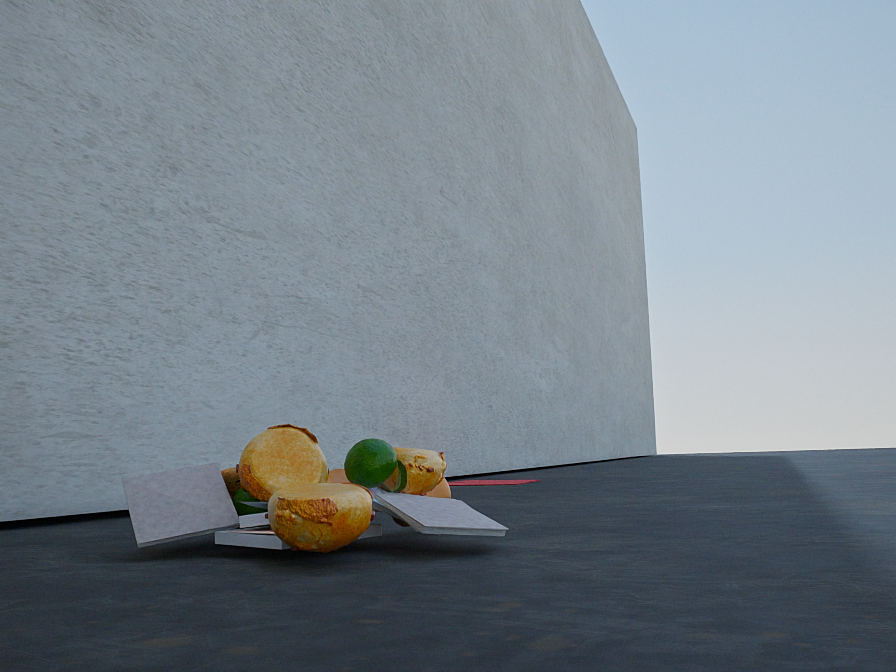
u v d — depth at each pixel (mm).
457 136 3078
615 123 6817
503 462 3307
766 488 1743
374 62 2432
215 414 1613
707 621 459
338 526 706
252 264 1770
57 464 1241
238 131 1755
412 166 2648
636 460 5459
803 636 414
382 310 2361
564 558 744
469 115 3230
